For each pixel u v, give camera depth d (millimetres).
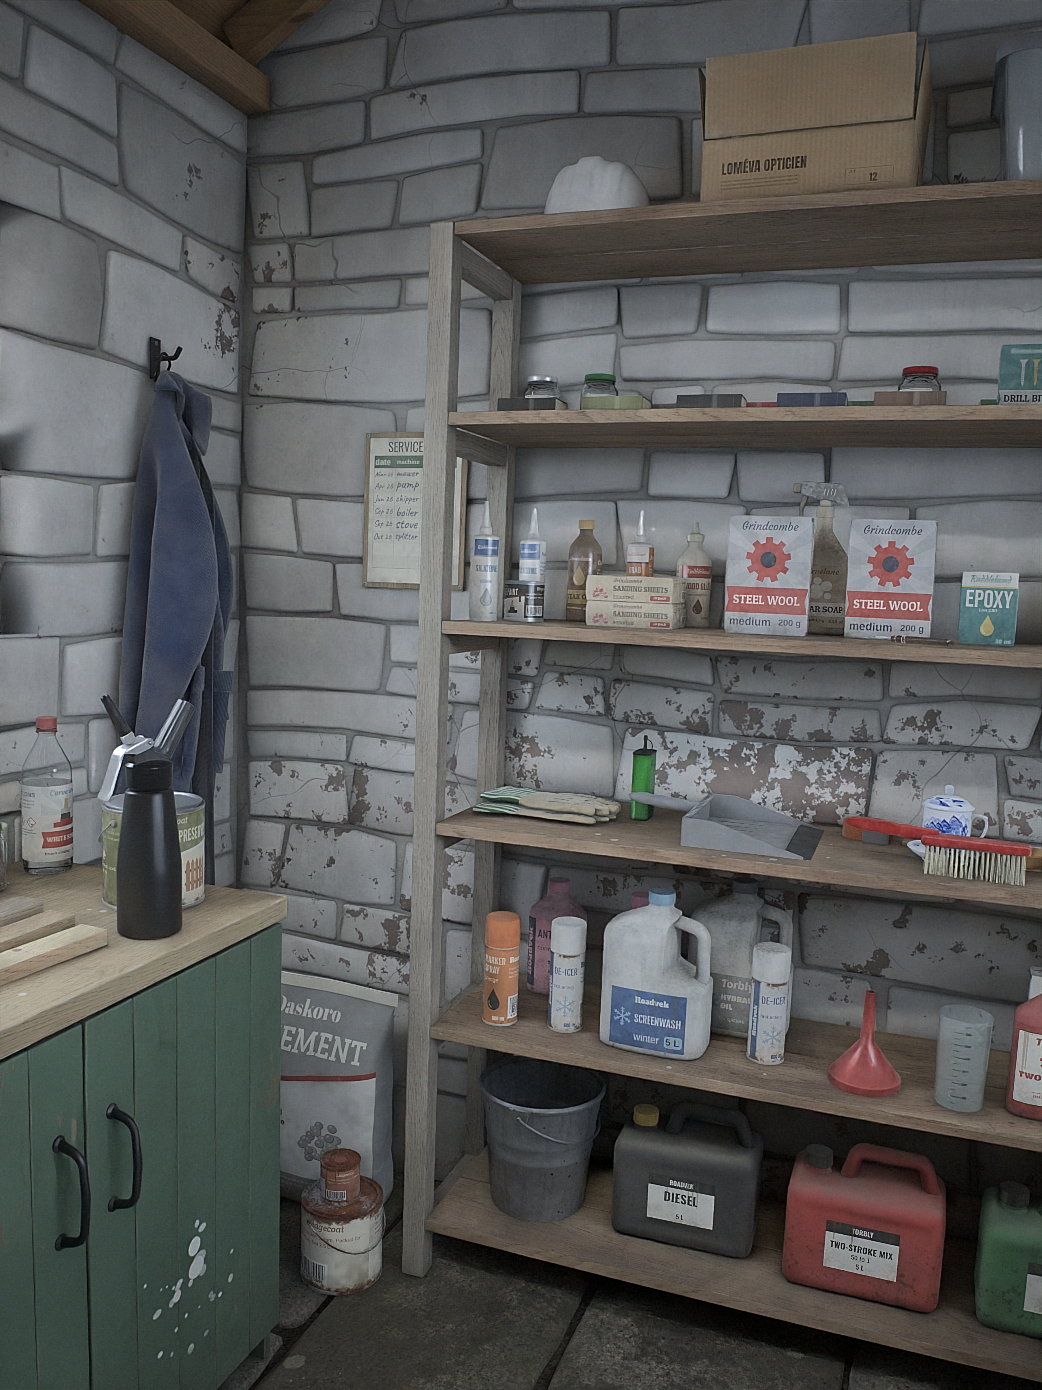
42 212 1867
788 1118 2162
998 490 1937
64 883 1796
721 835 1856
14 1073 1248
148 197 2112
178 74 2164
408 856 2404
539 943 2189
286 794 2497
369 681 2399
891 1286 1841
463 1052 2396
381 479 2334
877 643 1728
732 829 1849
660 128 2081
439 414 1914
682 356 2104
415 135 2261
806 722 2084
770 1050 1909
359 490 2371
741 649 1771
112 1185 1420
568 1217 2090
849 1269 1863
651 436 1967
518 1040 1979
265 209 2389
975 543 1956
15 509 1862
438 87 2228
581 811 2000
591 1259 1961
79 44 1919
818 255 1916
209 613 2089
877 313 1977
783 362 2043
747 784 2132
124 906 1538
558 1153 2043
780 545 1860
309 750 2466
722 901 2050
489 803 2093
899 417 1659
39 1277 1304
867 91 1668
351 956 2472
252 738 2517
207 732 2186
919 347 1960
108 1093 1402
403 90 2259
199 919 1642
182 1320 1582
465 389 2263
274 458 2434
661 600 1932
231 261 2375
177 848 1564
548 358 2200
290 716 2474
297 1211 2283
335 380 2365
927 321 1952
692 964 2009
